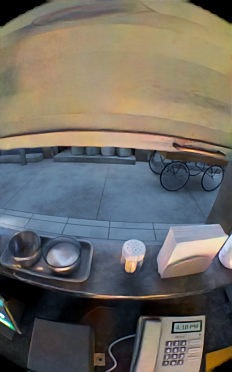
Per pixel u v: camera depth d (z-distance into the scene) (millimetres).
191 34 207
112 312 363
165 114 331
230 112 301
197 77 267
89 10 185
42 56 249
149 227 2008
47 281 263
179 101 307
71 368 141
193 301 379
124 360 225
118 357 233
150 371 165
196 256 264
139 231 1937
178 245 239
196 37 208
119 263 326
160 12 182
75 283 271
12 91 293
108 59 262
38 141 352
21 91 297
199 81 272
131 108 328
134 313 361
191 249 249
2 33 179
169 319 291
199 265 271
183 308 362
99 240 1770
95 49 250
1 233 357
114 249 362
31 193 2597
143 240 1800
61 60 259
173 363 187
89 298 400
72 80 293
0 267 262
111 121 345
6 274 259
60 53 251
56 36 218
